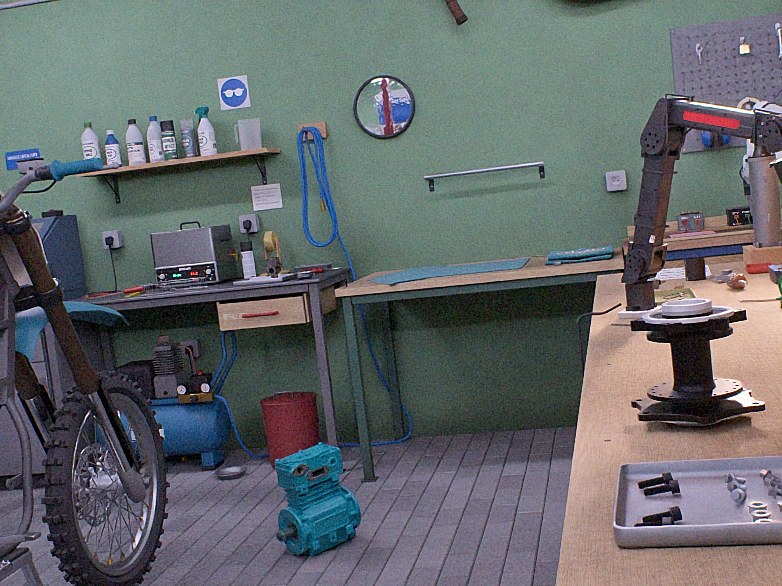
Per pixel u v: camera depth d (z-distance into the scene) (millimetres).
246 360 5294
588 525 959
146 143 5263
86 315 3276
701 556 852
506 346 5010
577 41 4771
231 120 5157
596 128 4801
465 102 4909
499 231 4950
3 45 5360
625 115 4767
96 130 5311
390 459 4780
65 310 2832
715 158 4709
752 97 4630
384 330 5060
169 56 5183
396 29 4935
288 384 5263
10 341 2739
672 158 2156
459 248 4999
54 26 5289
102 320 3348
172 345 4981
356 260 5111
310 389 5242
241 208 5201
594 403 1461
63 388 4900
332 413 4618
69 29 5275
